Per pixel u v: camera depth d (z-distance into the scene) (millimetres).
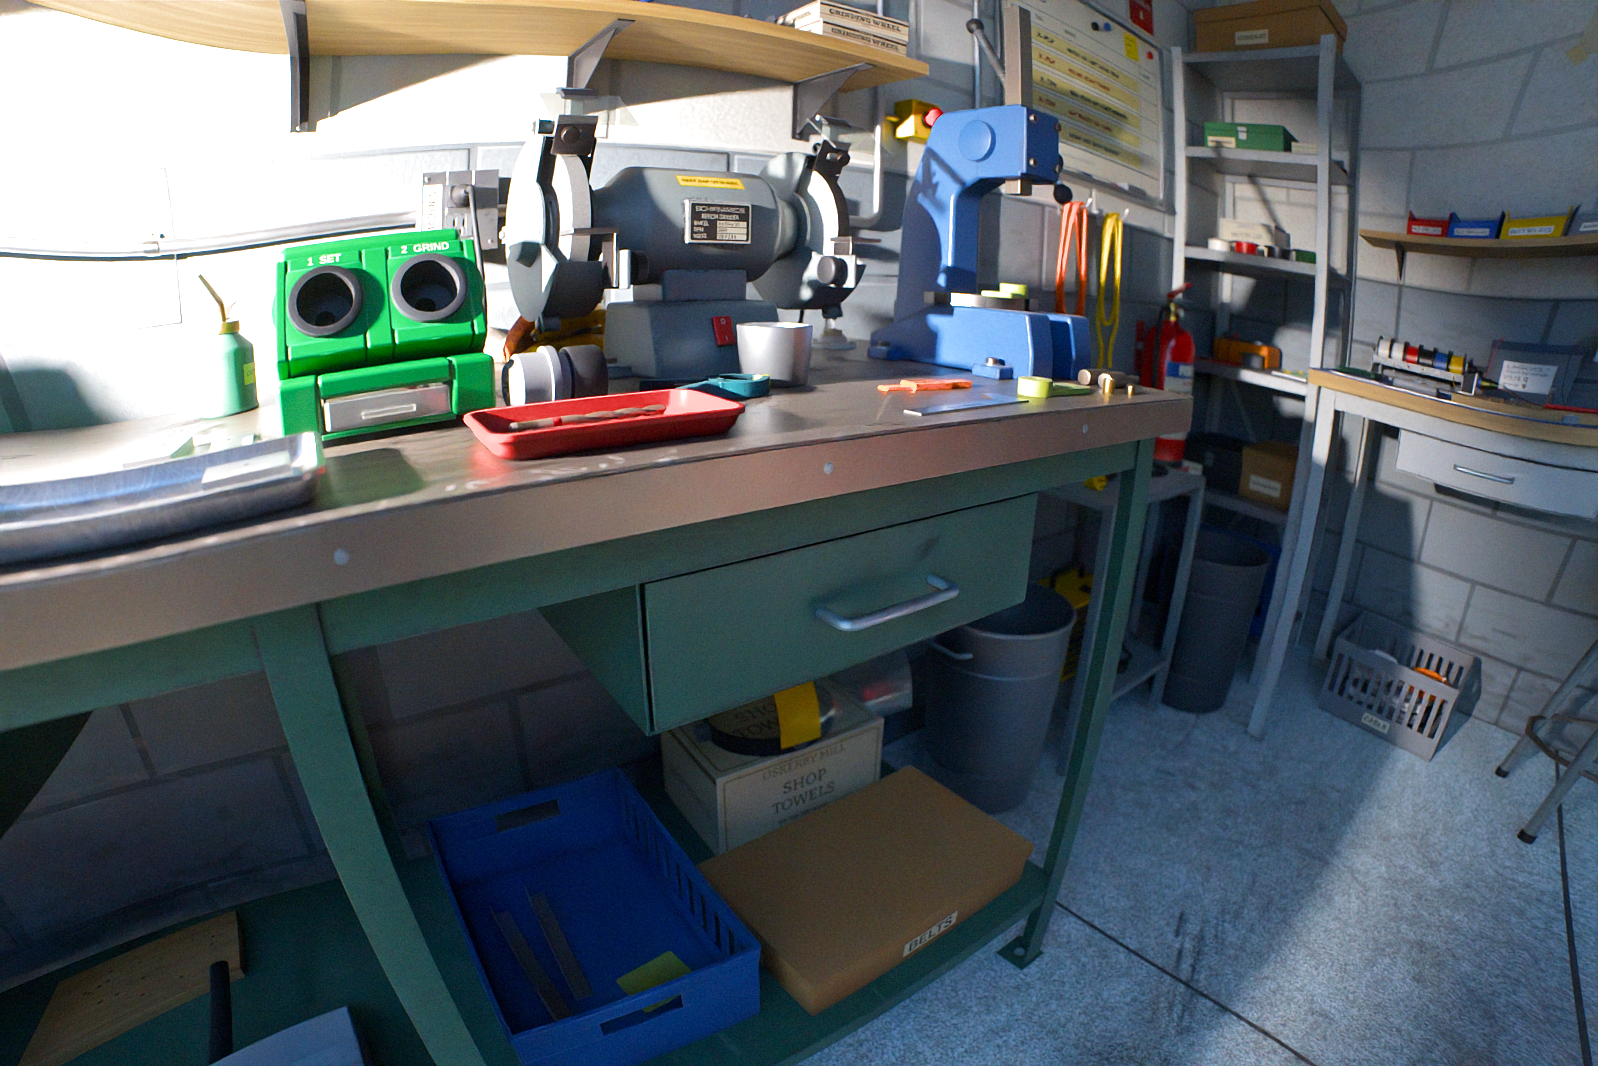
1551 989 882
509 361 533
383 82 731
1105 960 1066
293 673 343
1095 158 1581
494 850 985
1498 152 1358
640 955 888
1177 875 1243
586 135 614
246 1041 644
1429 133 1457
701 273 740
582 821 1062
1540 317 1358
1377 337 1732
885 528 601
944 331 884
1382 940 982
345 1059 644
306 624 343
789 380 691
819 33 891
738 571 525
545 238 663
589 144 622
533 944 882
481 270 766
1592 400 1313
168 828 782
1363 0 1496
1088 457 743
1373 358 1623
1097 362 1797
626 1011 679
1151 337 1801
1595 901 1033
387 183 787
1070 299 1667
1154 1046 877
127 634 256
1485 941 958
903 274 966
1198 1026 897
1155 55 1645
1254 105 1841
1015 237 1498
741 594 532
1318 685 1884
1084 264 1563
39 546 242
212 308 690
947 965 904
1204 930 1095
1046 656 1327
